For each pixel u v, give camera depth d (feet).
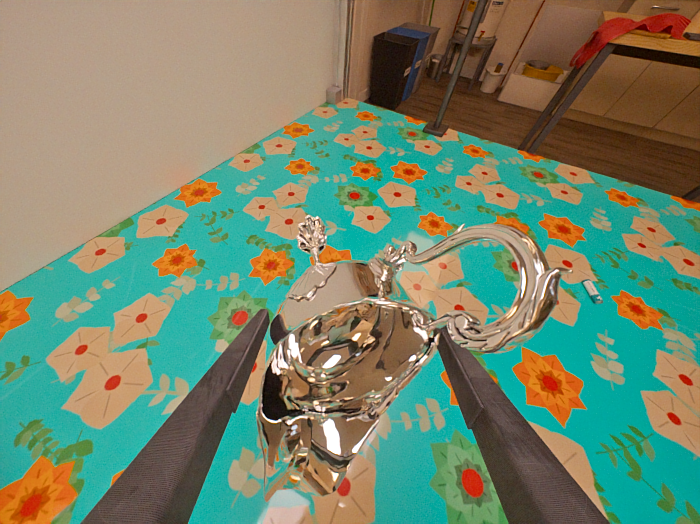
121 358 1.008
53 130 1.060
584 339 1.154
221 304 1.169
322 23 2.050
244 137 1.906
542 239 1.530
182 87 1.393
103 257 1.294
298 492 0.796
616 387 1.036
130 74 1.184
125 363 0.998
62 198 1.182
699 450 0.921
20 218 1.097
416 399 0.970
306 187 1.723
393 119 2.413
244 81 1.694
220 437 0.285
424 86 9.604
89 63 1.059
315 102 2.436
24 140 1.007
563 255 1.460
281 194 1.665
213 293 1.201
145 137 1.352
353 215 1.577
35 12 0.897
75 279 1.211
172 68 1.314
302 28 1.903
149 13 1.145
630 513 0.809
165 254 1.325
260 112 1.926
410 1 8.155
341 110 2.475
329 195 1.684
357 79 7.539
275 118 2.087
